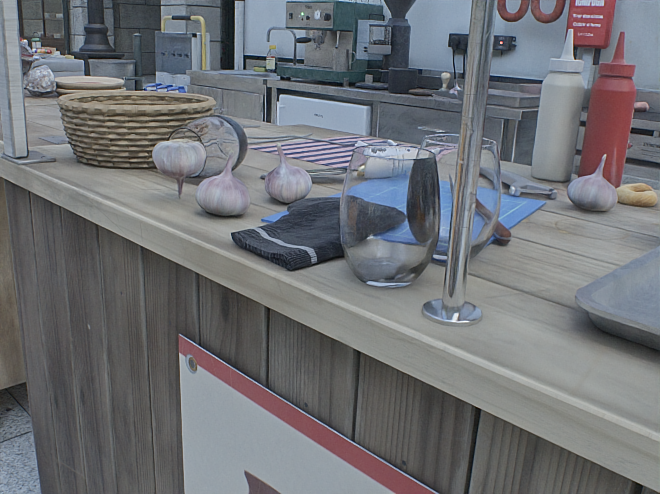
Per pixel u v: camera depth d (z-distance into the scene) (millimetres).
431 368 436
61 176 854
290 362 580
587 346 434
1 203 1639
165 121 893
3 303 1705
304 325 556
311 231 613
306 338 557
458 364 419
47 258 954
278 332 584
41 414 1115
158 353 756
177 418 753
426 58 2987
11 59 886
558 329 459
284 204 762
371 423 519
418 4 2961
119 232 724
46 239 943
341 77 2848
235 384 637
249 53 3869
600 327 455
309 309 514
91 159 917
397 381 490
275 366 597
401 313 475
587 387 381
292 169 754
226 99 3400
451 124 2446
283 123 3117
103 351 870
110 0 11200
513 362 408
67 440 1044
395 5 2777
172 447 777
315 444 567
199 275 660
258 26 3768
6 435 1759
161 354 752
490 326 459
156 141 901
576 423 366
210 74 3454
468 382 416
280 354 588
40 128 1258
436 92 2599
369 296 503
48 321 1001
